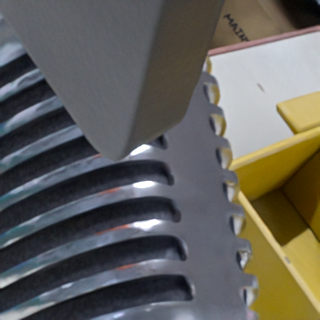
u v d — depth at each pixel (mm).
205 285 185
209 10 54
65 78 65
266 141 453
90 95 62
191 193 192
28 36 67
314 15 2772
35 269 186
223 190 205
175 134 196
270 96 491
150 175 189
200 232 190
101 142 64
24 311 185
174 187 189
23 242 192
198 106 206
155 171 190
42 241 190
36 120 197
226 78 466
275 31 2496
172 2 50
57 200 190
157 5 50
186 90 61
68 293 181
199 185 195
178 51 55
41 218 188
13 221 195
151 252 182
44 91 199
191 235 187
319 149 412
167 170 191
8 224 196
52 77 66
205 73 212
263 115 470
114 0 54
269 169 358
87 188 188
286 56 544
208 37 57
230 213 200
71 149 192
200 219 191
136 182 187
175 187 189
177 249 186
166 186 187
